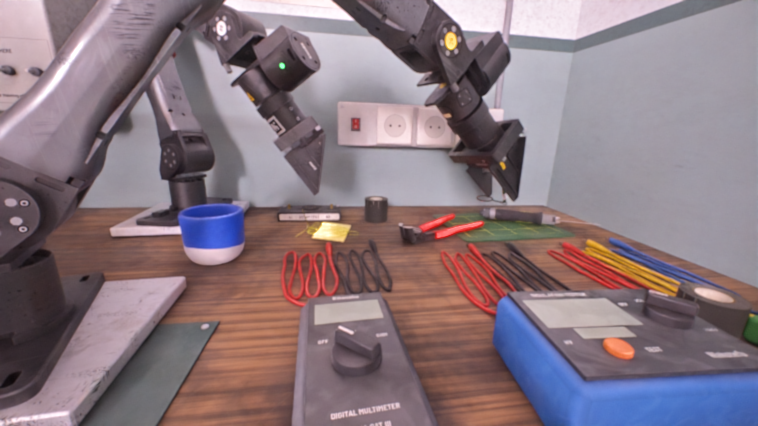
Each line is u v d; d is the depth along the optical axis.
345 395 0.181
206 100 0.671
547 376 0.201
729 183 0.460
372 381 0.191
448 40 0.368
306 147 0.493
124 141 0.668
